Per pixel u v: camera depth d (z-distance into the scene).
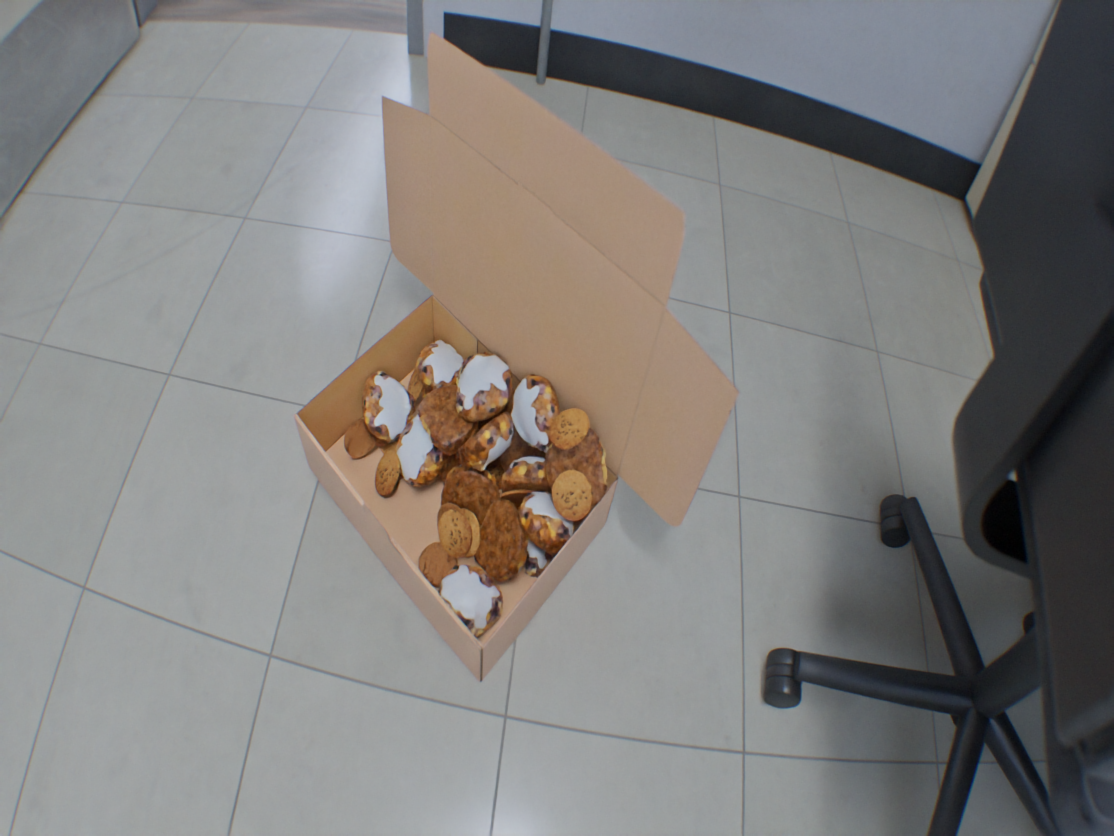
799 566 0.882
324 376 0.941
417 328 0.921
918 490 0.974
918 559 0.827
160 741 0.653
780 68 1.320
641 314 0.637
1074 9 0.349
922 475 0.991
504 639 0.737
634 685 0.775
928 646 0.839
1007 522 0.468
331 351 0.965
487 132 0.663
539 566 0.814
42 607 0.697
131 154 1.153
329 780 0.672
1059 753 0.328
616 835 0.684
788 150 1.403
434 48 0.651
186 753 0.654
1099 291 0.302
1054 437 0.352
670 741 0.745
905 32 1.200
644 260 0.598
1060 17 0.370
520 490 0.810
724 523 0.903
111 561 0.749
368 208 1.131
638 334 0.654
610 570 0.848
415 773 0.691
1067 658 0.297
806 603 0.855
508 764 0.711
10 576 0.705
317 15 1.476
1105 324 0.296
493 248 0.757
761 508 0.923
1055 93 0.379
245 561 0.784
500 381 0.818
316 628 0.757
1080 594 0.297
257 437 0.875
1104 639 0.267
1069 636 0.299
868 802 0.723
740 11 1.249
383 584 0.798
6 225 1.022
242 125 1.224
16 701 0.629
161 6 1.478
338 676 0.733
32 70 1.022
